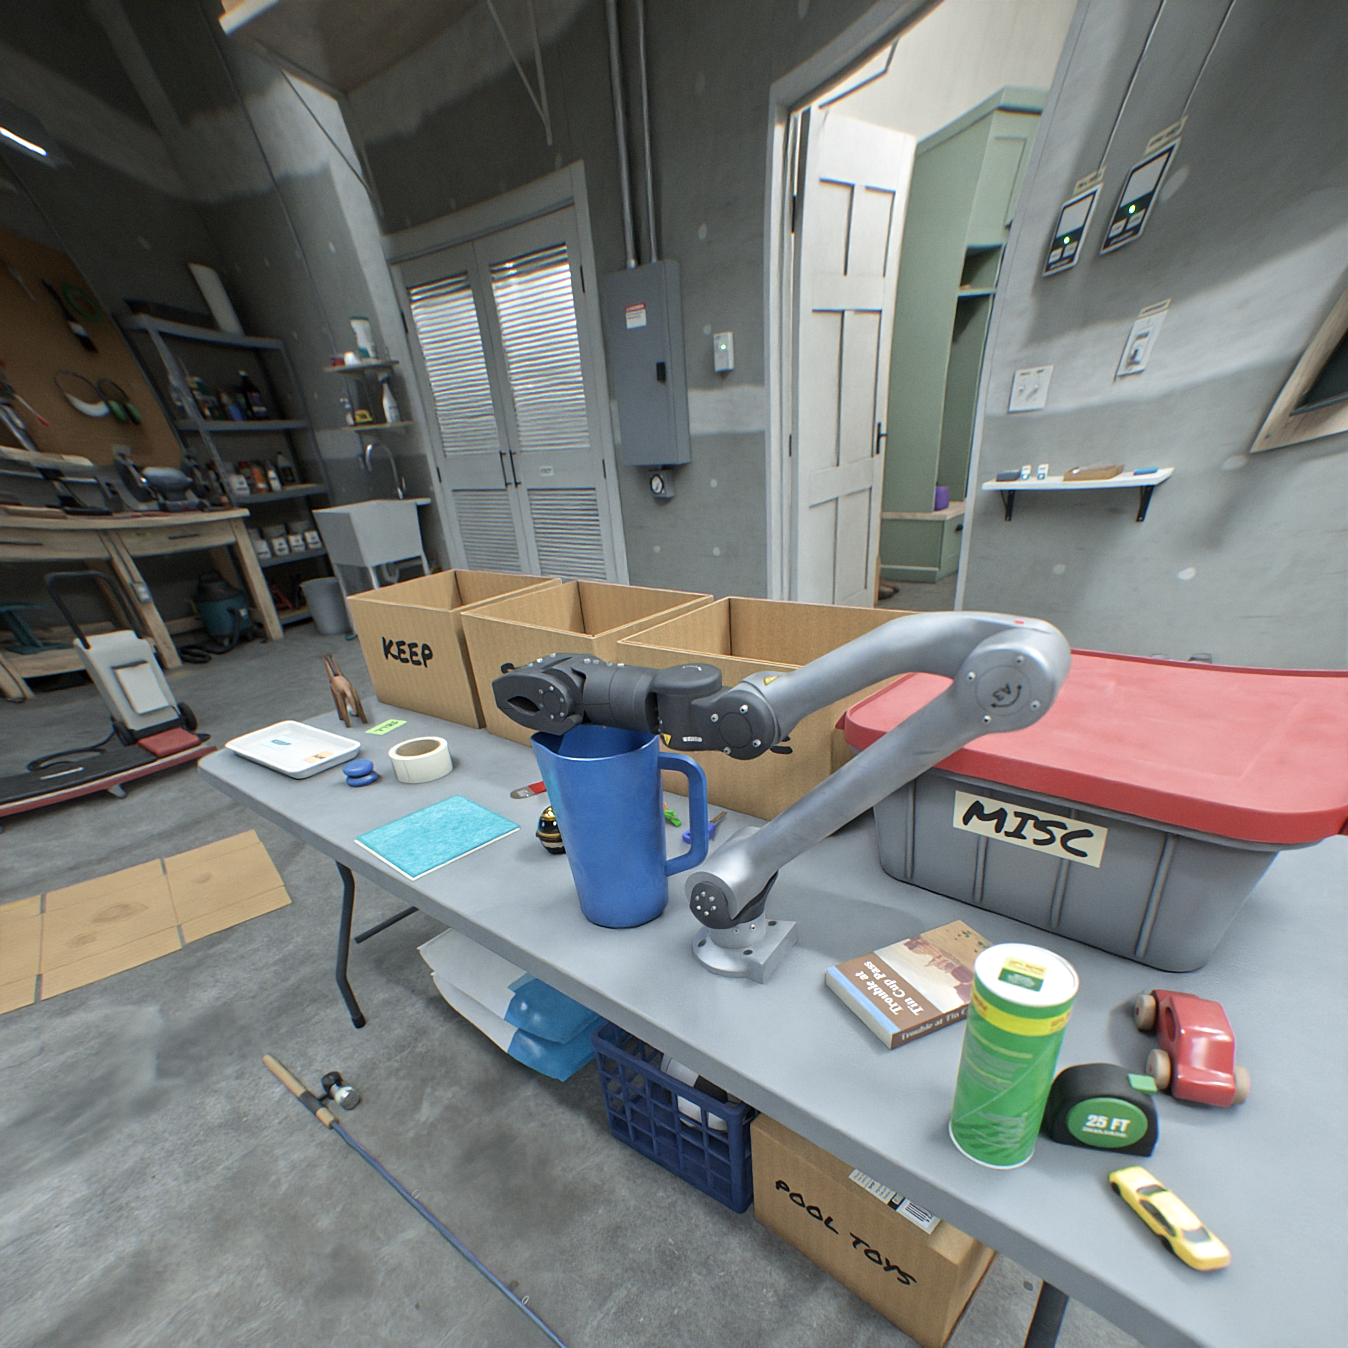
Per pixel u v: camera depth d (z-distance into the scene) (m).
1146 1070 0.663
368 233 4.404
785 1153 1.194
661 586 4.112
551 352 3.927
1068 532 2.740
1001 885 0.848
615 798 0.811
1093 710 0.830
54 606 5.200
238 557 5.870
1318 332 2.258
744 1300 1.245
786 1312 1.223
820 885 0.960
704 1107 1.269
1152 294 2.393
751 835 0.769
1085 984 0.768
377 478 5.410
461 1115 1.627
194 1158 1.590
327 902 2.416
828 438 3.622
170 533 4.982
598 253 3.481
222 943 2.268
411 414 4.846
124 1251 1.436
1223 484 2.438
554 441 4.154
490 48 3.503
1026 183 2.484
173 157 5.279
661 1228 1.366
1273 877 0.894
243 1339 1.271
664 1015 0.780
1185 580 2.585
